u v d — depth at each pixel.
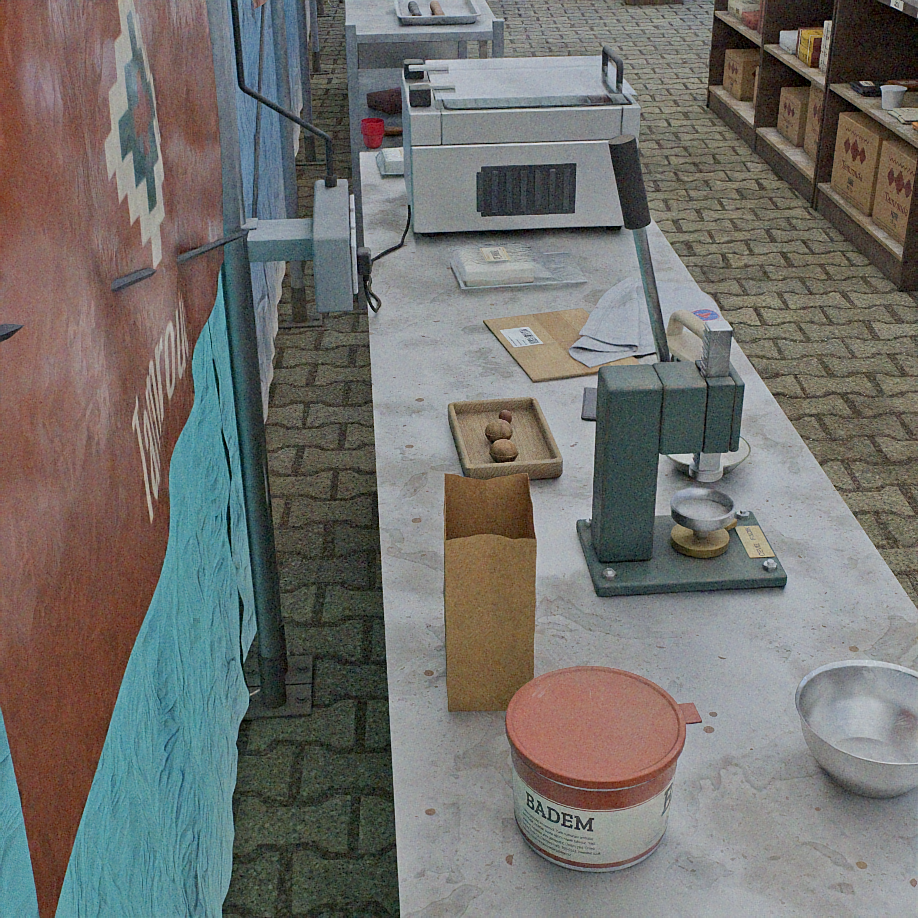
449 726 1.299
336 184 2.354
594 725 1.130
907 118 4.653
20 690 0.718
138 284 1.150
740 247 5.101
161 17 1.327
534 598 1.254
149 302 1.193
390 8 4.555
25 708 0.727
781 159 5.914
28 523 0.747
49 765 0.780
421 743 1.277
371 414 3.849
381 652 2.829
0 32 0.685
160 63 1.333
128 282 1.064
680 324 2.054
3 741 0.930
